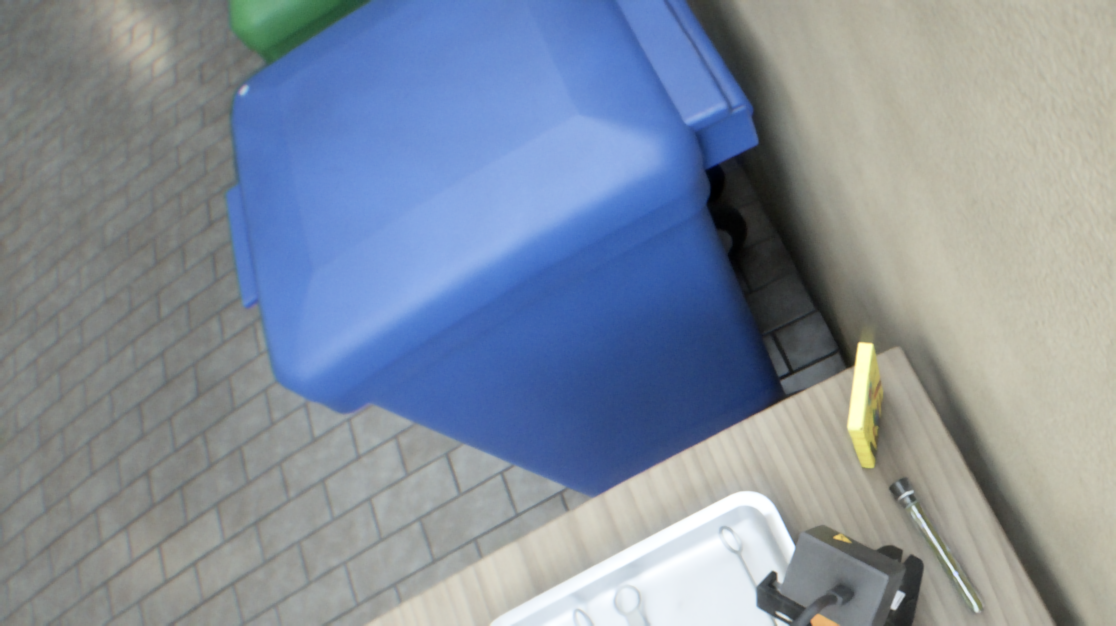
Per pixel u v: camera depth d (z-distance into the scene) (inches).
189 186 68.82
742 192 66.73
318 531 60.29
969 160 15.91
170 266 66.56
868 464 28.02
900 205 23.02
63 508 60.80
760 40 30.36
